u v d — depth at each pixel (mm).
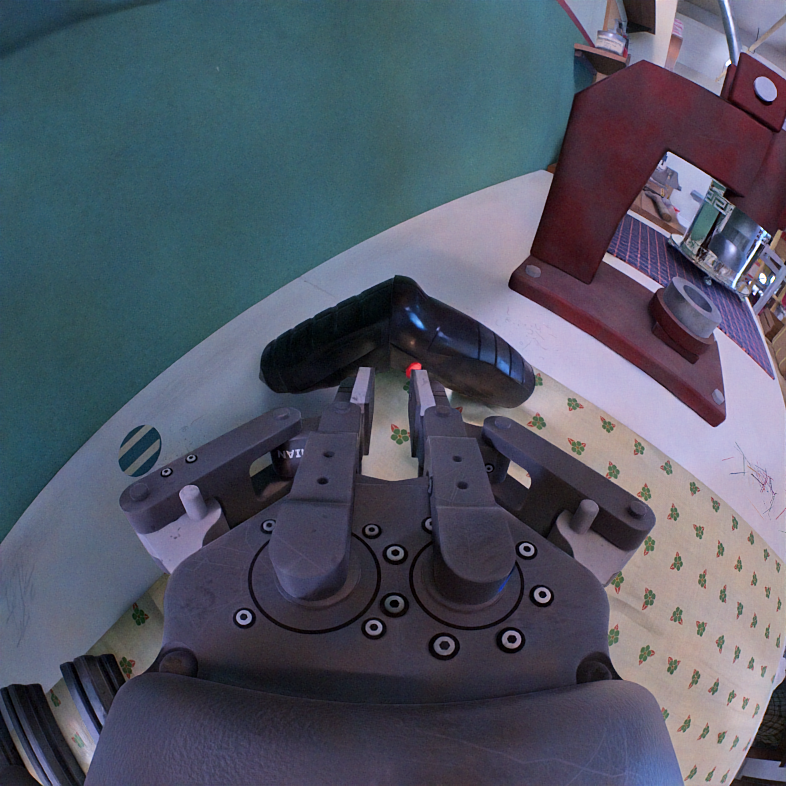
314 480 60
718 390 194
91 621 104
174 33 72
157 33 65
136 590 125
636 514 53
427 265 311
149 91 91
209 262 210
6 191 56
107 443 180
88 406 173
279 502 62
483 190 477
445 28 191
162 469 64
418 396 111
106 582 123
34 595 97
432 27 183
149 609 120
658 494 168
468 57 245
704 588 120
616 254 371
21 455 126
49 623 90
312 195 248
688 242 369
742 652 76
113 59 59
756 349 281
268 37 114
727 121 78
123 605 117
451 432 88
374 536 55
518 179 555
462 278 300
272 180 208
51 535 129
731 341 287
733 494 160
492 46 250
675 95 96
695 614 111
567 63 407
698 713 61
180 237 177
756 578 109
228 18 85
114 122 89
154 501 54
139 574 131
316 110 189
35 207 79
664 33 421
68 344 140
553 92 452
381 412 206
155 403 204
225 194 185
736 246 138
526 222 403
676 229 536
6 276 81
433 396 121
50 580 109
